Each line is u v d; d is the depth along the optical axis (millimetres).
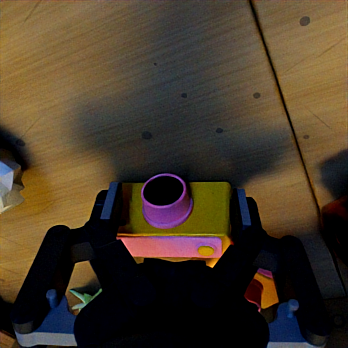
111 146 245
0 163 231
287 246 200
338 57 187
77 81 212
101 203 228
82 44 195
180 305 168
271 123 220
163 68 201
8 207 244
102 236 198
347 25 175
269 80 200
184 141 236
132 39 190
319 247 305
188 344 125
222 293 164
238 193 237
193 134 232
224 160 245
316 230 289
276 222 286
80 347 152
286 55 189
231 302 171
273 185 257
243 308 168
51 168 266
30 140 248
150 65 200
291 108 211
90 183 274
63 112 229
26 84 216
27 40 196
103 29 188
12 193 242
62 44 196
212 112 218
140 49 194
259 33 183
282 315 174
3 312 467
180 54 194
